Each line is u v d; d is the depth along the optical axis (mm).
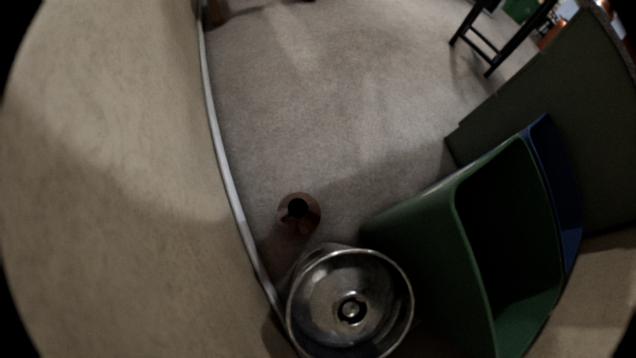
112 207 129
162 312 140
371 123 827
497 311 301
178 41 453
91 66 99
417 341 471
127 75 183
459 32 983
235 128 755
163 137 288
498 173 342
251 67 846
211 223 393
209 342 185
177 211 269
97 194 110
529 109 408
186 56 527
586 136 227
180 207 284
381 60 946
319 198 720
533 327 181
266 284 551
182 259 230
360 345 347
